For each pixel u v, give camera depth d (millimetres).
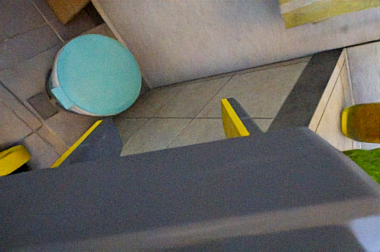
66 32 816
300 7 346
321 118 320
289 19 374
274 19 454
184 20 601
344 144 423
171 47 710
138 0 657
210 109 476
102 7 791
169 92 760
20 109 725
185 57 702
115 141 112
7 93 701
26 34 733
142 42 788
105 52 540
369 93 433
